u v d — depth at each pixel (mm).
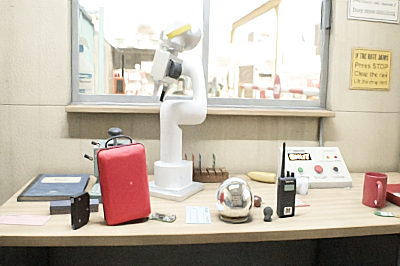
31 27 1542
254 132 1739
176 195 1333
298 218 1196
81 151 1634
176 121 1394
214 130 1711
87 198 1089
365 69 1781
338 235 1132
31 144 1599
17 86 1562
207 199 1365
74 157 1633
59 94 1592
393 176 1776
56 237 1006
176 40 1249
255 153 1752
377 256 1322
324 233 1124
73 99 1692
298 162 1604
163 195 1355
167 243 1054
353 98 1793
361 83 1786
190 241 1064
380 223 1159
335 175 1576
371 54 1777
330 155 1655
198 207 1270
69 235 1012
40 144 1604
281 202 1190
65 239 1011
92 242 1023
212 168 1649
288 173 1195
